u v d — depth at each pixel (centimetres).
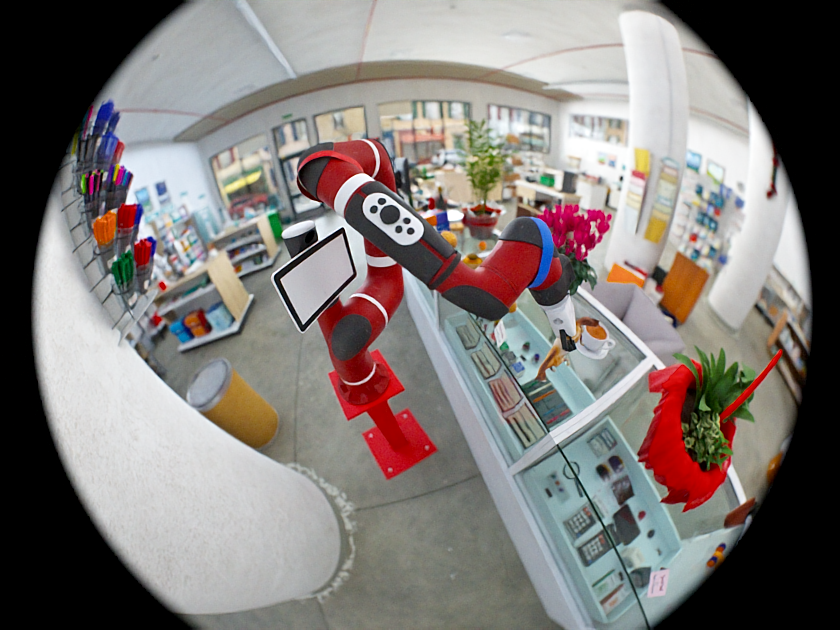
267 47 138.0
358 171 33.4
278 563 35.1
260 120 413.1
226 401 99.0
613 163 513.5
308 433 140.9
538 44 205.1
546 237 32.4
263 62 177.7
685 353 138.4
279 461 122.0
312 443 135.0
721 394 20.7
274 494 57.9
